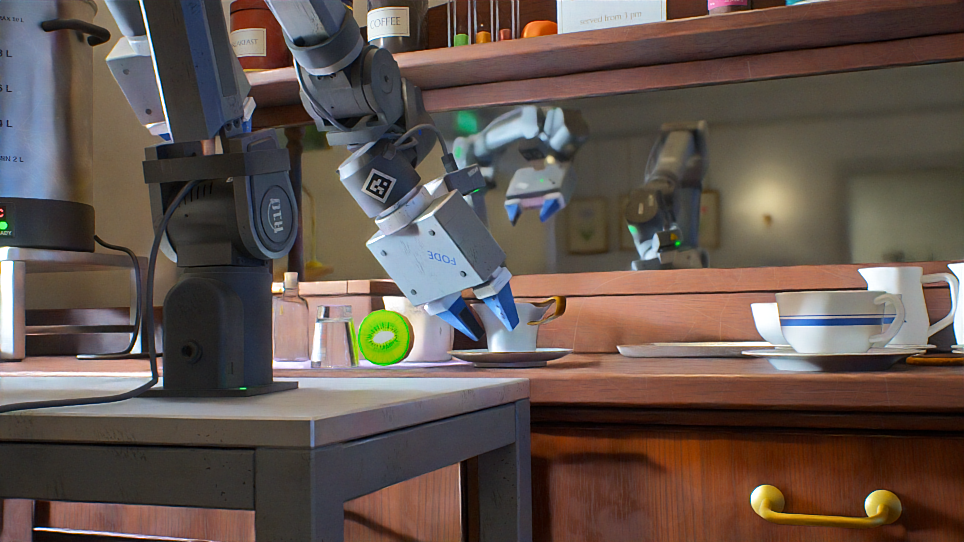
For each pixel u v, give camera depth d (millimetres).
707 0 1378
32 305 1886
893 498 825
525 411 884
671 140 1396
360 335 1082
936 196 1272
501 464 868
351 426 592
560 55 1341
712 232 1372
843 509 841
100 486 595
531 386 918
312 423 552
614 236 1422
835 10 1187
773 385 841
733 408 856
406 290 1042
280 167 773
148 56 1034
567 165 1450
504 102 1476
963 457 809
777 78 1347
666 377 874
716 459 880
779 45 1308
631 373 889
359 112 945
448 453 728
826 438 848
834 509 844
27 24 1534
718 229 1370
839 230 1313
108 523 1120
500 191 1487
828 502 846
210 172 748
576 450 926
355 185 971
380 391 754
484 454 873
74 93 1589
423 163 1534
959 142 1264
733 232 1362
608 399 892
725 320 1355
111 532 1118
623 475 910
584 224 1439
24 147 1525
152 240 1789
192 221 762
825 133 1323
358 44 917
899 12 1174
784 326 907
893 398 807
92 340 1746
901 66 1291
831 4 1188
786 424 849
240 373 749
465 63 1375
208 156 746
